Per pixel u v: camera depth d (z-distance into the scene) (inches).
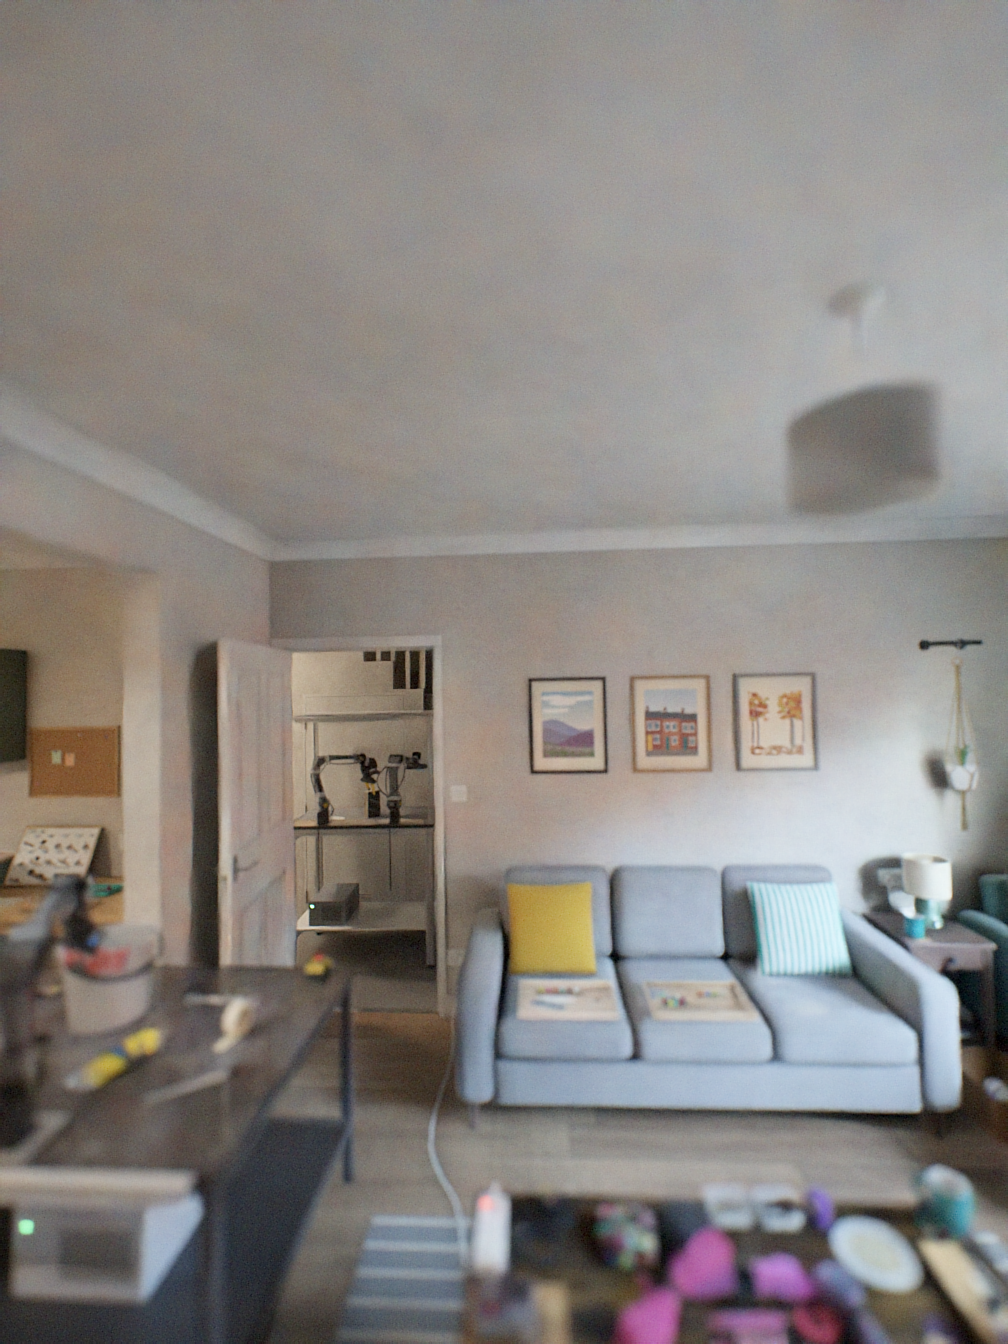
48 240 43.88
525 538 130.69
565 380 65.48
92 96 33.40
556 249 45.82
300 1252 76.36
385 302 51.68
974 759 125.94
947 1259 54.51
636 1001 101.21
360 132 35.88
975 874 125.22
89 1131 57.01
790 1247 56.47
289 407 70.42
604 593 131.36
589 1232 58.44
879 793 126.81
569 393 68.41
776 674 127.84
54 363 60.11
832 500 57.76
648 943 115.68
